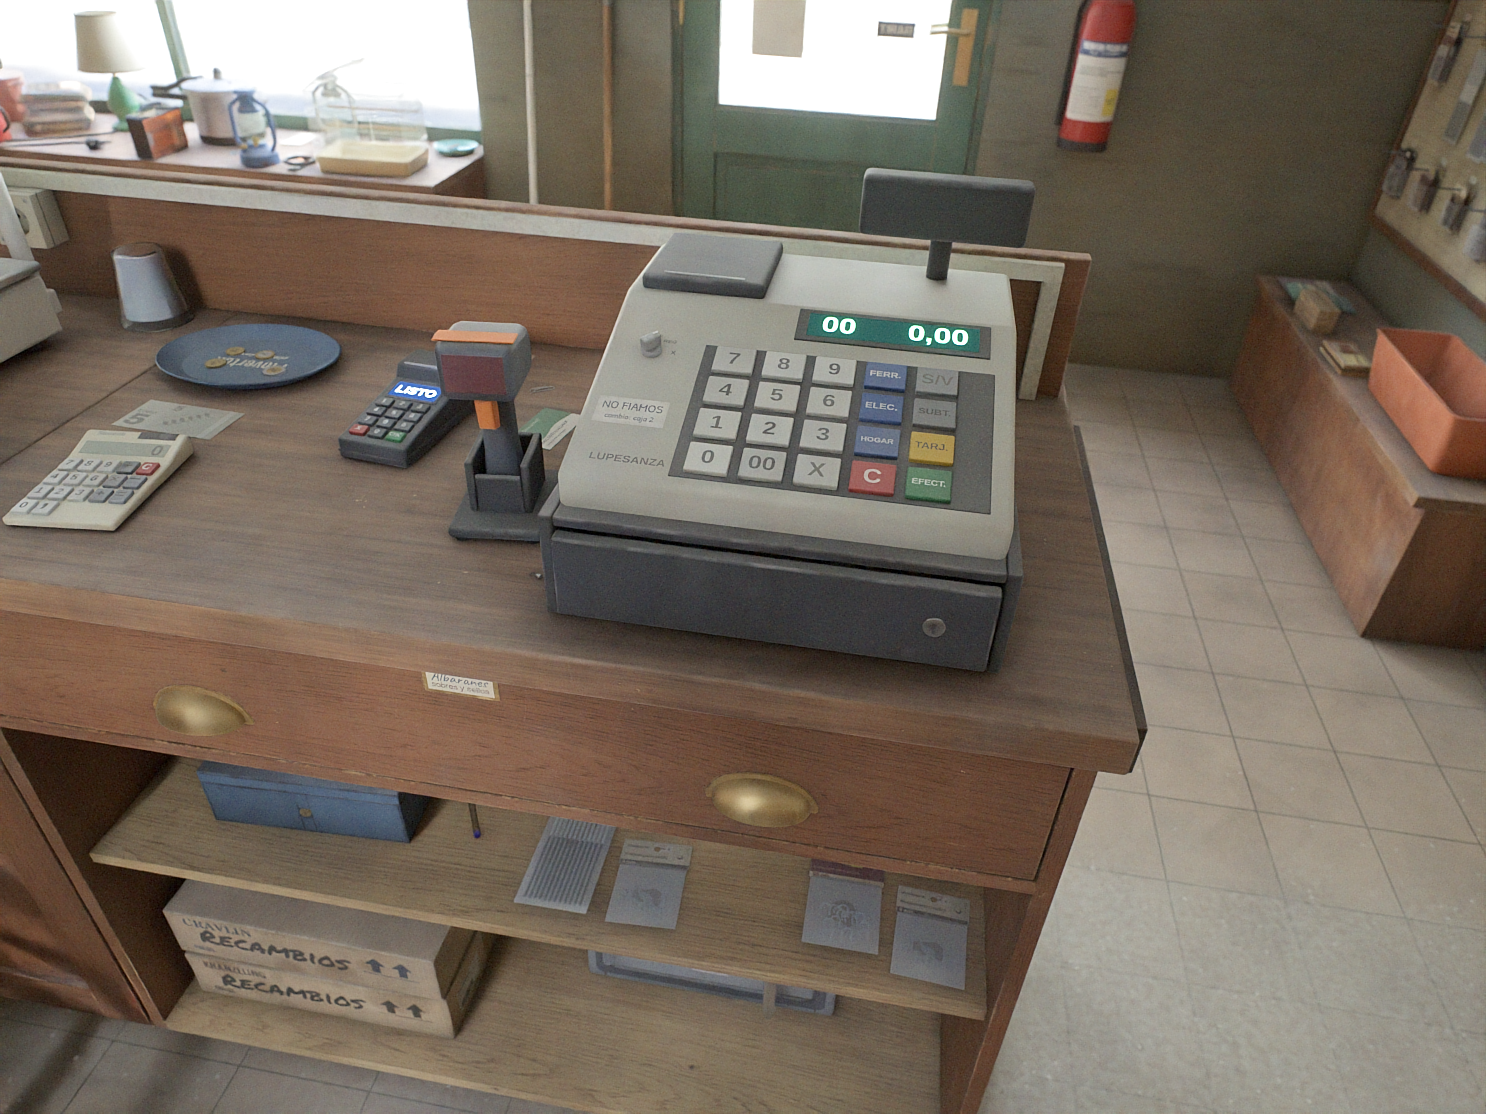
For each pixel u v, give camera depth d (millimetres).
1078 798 838
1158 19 2927
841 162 3328
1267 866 1793
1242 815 1887
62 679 977
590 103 3331
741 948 1120
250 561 895
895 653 788
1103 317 3452
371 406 1075
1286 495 2860
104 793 1206
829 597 767
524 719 898
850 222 3428
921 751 838
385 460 1034
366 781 989
